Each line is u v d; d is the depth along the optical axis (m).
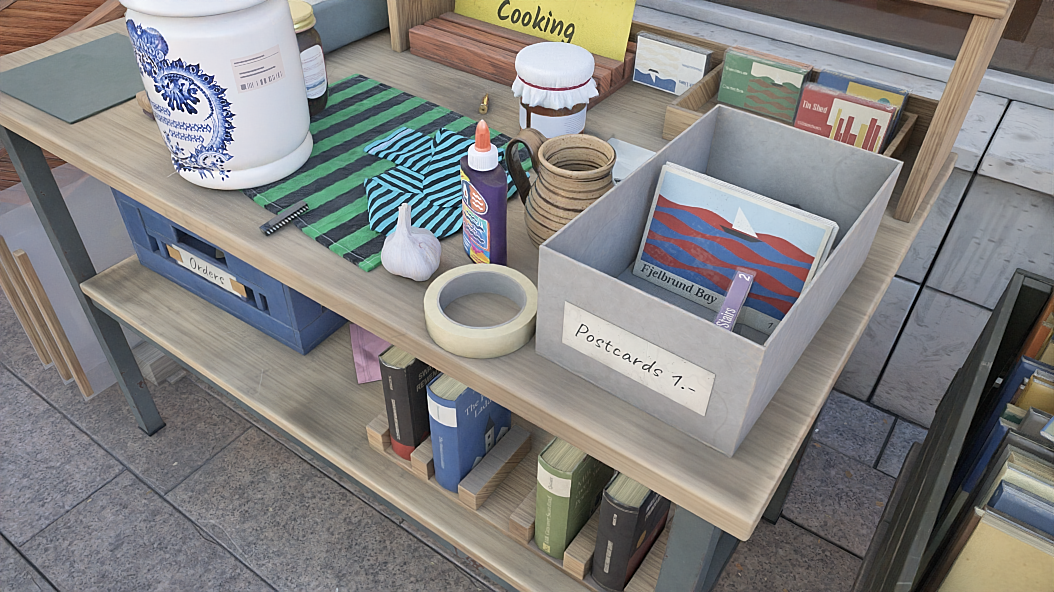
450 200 0.814
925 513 0.656
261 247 0.767
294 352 1.162
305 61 0.911
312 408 1.078
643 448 0.582
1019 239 1.278
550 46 0.898
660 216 0.704
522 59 0.869
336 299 0.717
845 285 0.715
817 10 1.698
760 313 0.674
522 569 0.895
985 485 0.715
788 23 1.554
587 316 0.590
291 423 1.056
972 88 0.793
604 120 0.986
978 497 0.722
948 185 1.298
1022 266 1.298
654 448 0.582
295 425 1.054
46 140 0.936
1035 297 0.901
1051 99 1.333
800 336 0.610
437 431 0.896
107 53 1.108
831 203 0.751
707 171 0.820
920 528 0.645
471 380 0.653
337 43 1.116
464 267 0.708
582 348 0.614
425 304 0.667
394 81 1.063
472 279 0.707
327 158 0.892
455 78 1.074
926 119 0.925
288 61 0.794
